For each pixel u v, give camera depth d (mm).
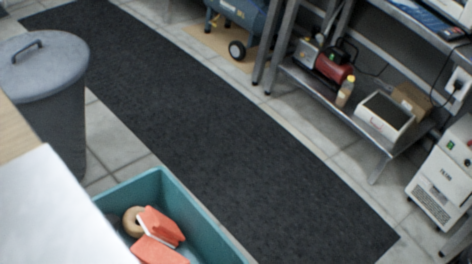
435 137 1925
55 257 390
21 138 531
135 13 2387
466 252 1135
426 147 2035
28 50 1161
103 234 408
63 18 2294
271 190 1717
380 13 1783
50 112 1194
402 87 1808
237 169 1753
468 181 1431
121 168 1689
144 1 2495
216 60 2170
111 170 1678
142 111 1873
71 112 1272
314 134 1945
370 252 1624
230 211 1637
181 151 1768
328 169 1828
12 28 2216
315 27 1730
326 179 1794
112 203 1137
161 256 1074
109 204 1132
